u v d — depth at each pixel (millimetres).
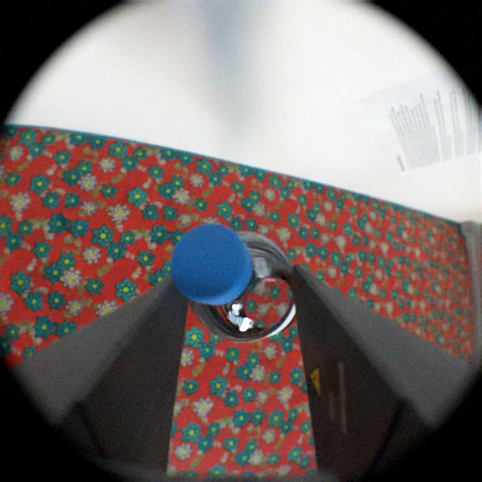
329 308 64
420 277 494
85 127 279
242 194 360
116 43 173
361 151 326
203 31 169
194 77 215
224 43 180
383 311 429
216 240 76
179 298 86
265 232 363
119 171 297
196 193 332
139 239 292
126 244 285
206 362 293
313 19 156
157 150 322
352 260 421
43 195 257
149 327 60
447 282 538
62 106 238
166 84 222
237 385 302
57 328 238
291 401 326
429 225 548
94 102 239
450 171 357
